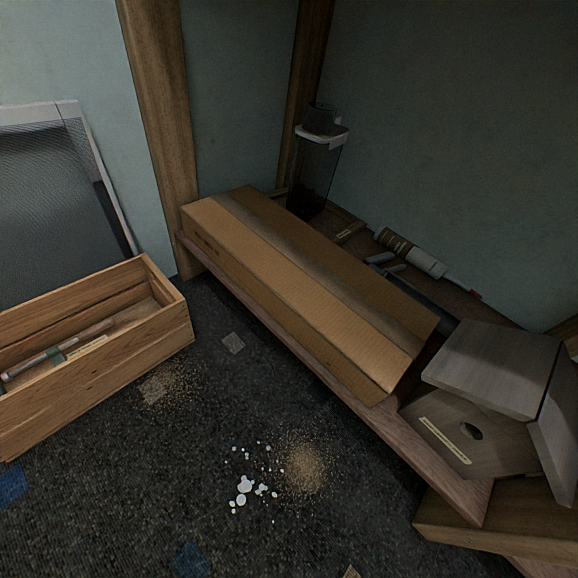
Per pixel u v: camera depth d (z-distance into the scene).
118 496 0.472
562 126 0.446
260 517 0.484
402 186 0.696
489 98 0.495
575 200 0.478
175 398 0.600
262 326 0.763
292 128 0.746
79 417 0.544
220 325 0.745
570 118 0.435
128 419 0.557
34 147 0.388
